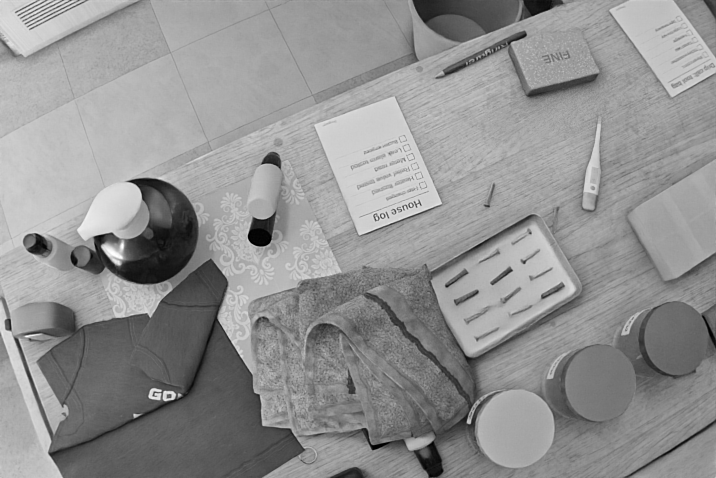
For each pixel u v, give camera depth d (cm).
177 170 81.3
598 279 78.4
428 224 79.8
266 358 74.5
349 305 69.7
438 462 71.5
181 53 183.4
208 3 186.9
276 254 79.0
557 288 77.2
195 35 184.6
